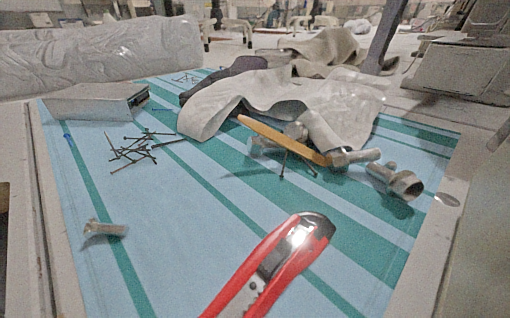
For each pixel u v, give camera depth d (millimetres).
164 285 141
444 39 330
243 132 323
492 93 398
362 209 193
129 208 198
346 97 303
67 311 130
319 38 847
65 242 170
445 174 236
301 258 148
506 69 368
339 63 718
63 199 208
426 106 407
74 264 155
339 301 132
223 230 176
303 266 146
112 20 1328
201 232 175
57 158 269
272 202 202
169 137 312
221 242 167
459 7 735
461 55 296
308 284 140
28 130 354
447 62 310
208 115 299
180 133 323
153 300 133
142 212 193
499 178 127
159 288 139
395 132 317
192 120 301
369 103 293
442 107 402
